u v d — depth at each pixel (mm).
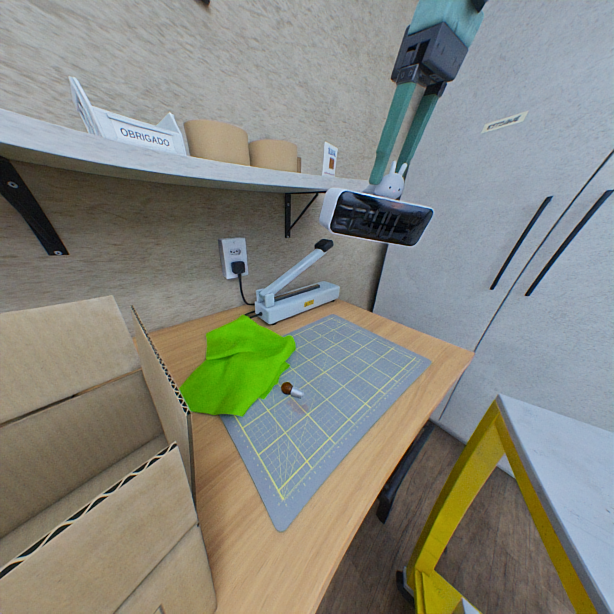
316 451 314
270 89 579
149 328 593
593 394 821
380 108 843
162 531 124
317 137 712
